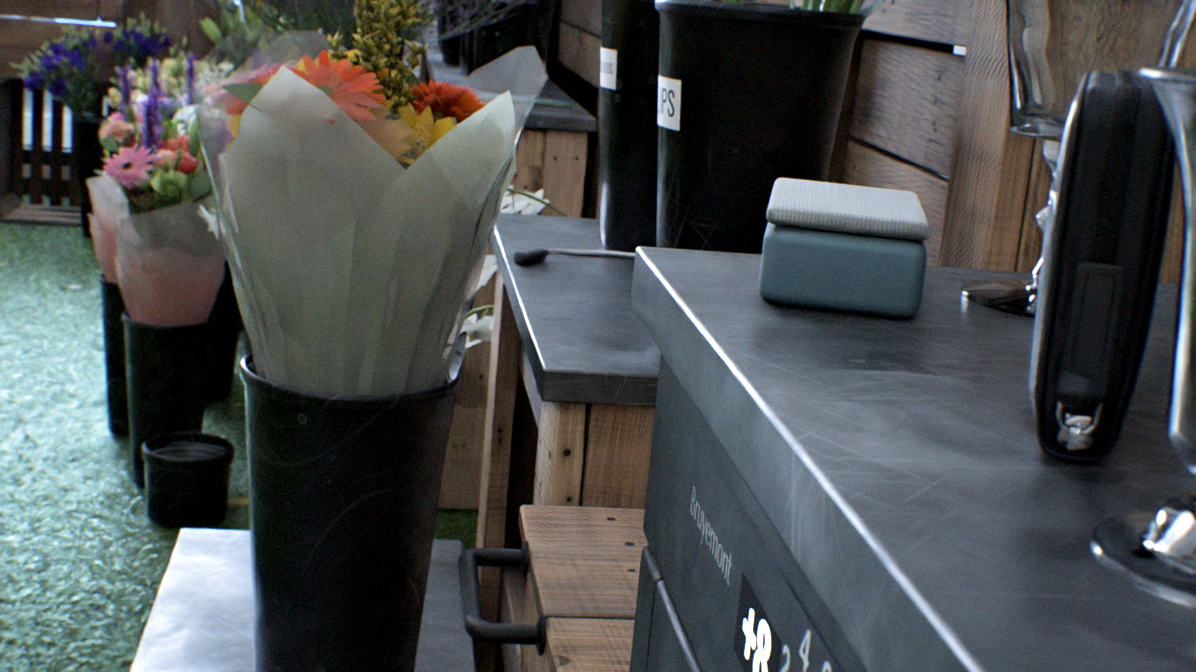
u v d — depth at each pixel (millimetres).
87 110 4907
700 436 581
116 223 2989
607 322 1190
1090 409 415
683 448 611
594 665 799
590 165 3186
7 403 3289
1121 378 417
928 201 1327
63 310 4111
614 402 1049
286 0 2488
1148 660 298
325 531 1149
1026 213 1068
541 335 1130
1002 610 316
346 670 1183
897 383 493
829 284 587
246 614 1491
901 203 626
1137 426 468
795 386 478
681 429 617
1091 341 413
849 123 1639
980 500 385
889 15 1385
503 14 2798
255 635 1215
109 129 2947
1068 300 417
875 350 536
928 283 671
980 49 1103
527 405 1665
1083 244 413
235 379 3659
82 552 2551
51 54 4745
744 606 496
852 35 1128
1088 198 411
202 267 2748
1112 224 409
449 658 1439
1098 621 315
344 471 1136
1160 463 431
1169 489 408
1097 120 407
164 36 5100
